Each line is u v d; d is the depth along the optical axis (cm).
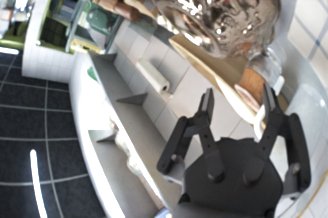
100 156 79.9
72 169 136.3
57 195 95.4
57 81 225.2
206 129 9.9
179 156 11.0
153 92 85.2
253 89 17.4
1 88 79.9
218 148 8.8
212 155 7.9
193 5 11.2
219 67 29.2
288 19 6.7
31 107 133.6
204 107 12.6
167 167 10.1
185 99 70.9
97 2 38.3
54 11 573.0
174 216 5.9
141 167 51.0
